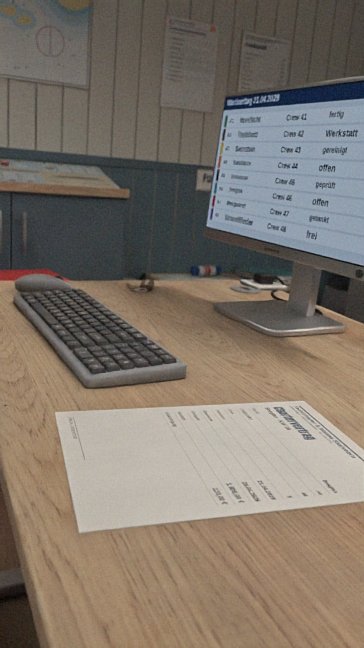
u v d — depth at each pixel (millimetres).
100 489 471
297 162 976
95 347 764
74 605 347
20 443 536
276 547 418
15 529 429
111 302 1106
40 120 2670
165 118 2909
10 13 2494
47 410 611
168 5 2765
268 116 1048
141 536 417
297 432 608
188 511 451
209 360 817
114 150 2848
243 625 343
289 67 3112
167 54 2817
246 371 785
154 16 2752
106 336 811
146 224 3023
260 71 3041
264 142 1057
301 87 971
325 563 405
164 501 462
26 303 989
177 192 3046
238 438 583
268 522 447
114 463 513
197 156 3035
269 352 879
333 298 3342
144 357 740
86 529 418
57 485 473
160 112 2892
